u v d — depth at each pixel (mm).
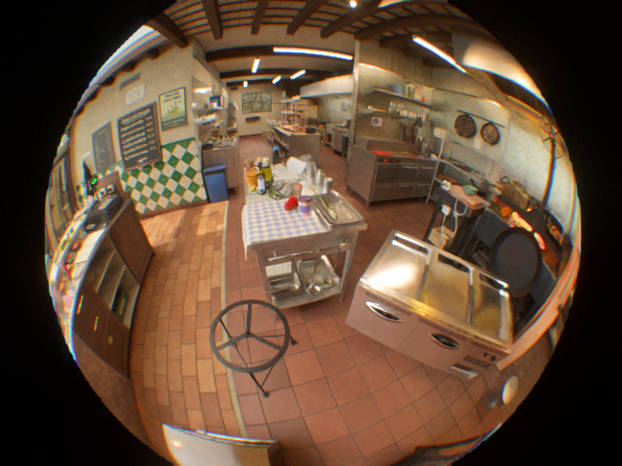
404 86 2646
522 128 1260
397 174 2878
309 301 1523
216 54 2403
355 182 3322
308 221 1175
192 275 1877
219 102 3362
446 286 1120
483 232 1595
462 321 886
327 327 1524
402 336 1087
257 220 1165
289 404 994
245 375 1141
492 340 687
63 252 541
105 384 333
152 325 1307
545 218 945
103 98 1059
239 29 1613
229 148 2963
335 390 1090
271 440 739
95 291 766
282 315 1054
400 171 2861
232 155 3062
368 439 744
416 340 1026
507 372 795
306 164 1719
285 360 1275
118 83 1118
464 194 1654
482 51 587
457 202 1612
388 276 1210
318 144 4144
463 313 931
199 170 2768
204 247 2256
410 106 2927
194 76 1972
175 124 2178
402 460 463
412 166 2876
